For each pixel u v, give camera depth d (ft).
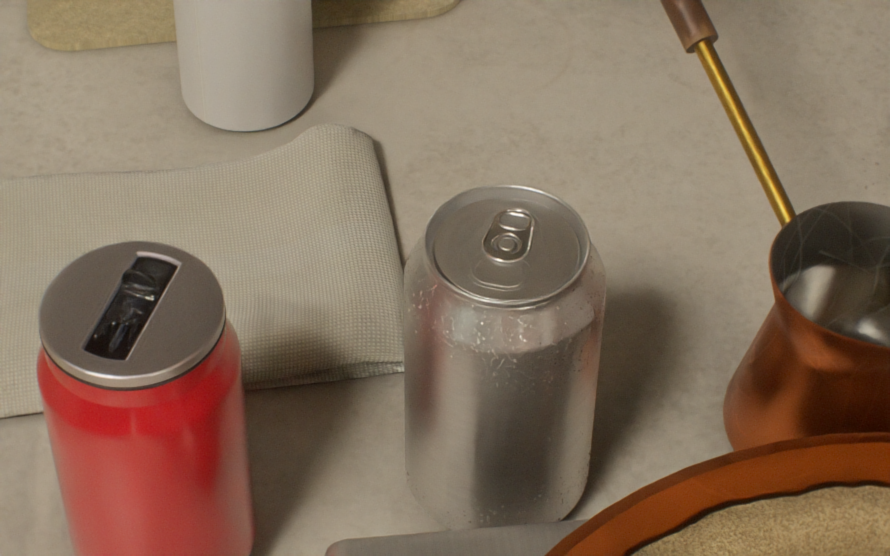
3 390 2.563
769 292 2.723
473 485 2.346
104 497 2.191
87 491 2.199
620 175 2.870
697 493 1.992
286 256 2.724
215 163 2.847
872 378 2.361
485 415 2.254
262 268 2.714
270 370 2.585
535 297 2.173
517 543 2.109
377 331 2.608
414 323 2.234
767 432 2.460
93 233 2.751
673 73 3.018
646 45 3.060
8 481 2.493
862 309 2.570
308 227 2.743
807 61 3.042
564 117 2.950
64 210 2.774
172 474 2.164
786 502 2.028
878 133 2.938
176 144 2.902
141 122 2.933
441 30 3.077
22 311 2.648
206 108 2.891
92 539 2.266
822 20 3.108
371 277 2.668
